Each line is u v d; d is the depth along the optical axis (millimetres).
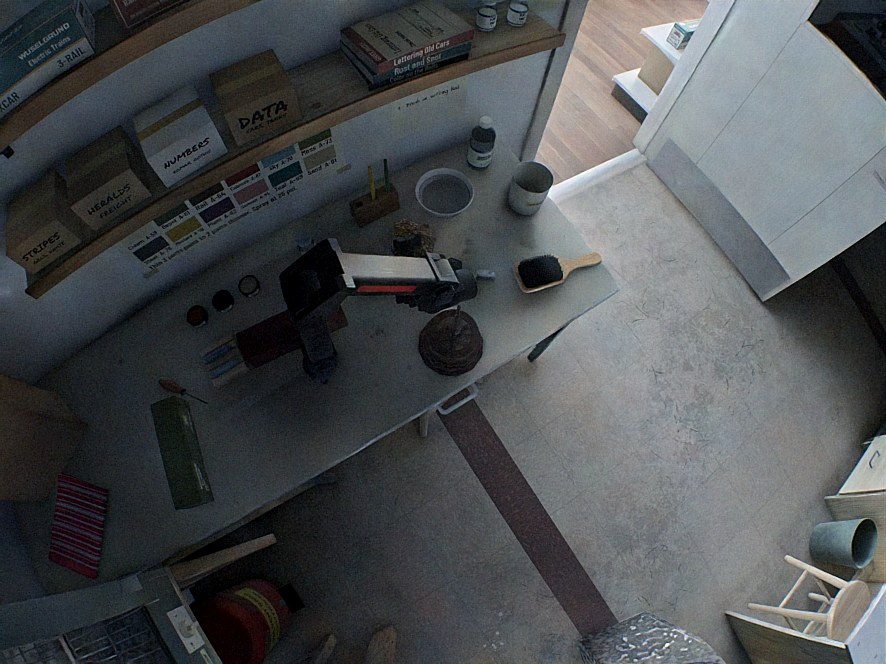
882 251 2193
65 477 850
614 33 2585
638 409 1778
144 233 836
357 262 642
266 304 1035
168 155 574
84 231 594
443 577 1541
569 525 1621
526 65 1062
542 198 1075
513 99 1173
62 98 368
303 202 1087
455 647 1456
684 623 1498
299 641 1428
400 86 698
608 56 2485
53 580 778
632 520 1634
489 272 1050
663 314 1921
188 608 781
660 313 1921
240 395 964
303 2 610
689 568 1573
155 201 606
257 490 902
